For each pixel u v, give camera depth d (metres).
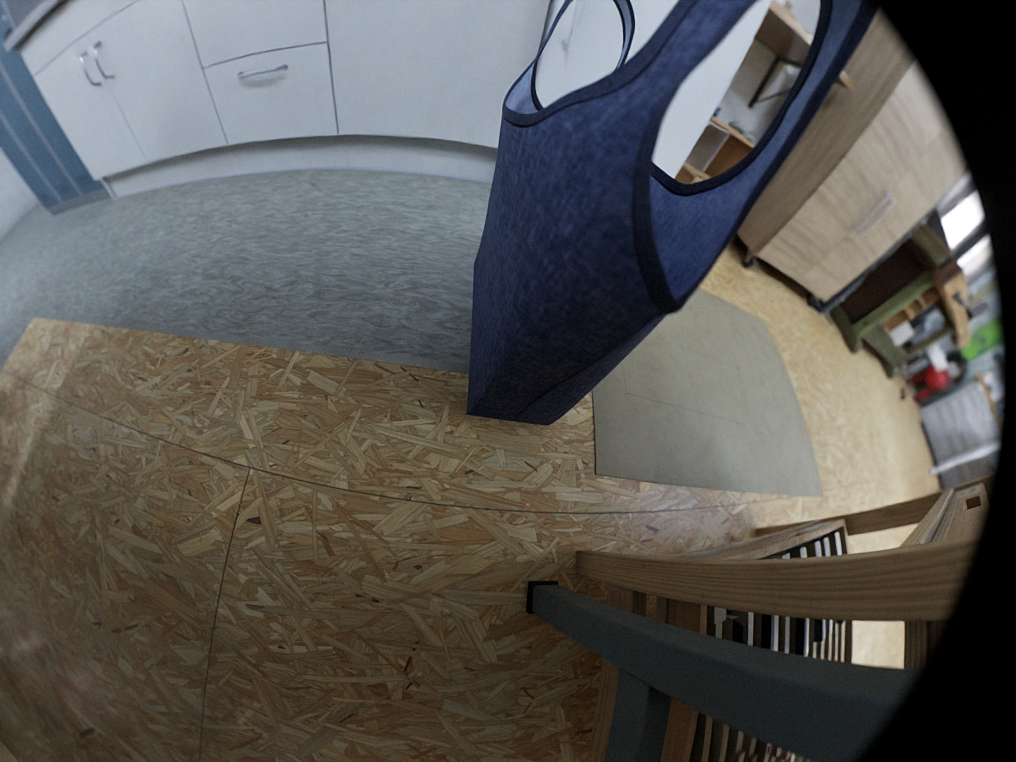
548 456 0.437
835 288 0.652
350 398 0.473
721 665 0.070
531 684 0.266
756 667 0.053
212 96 0.581
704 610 0.156
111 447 0.390
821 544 0.166
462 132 0.695
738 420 0.474
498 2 0.369
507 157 0.232
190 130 0.672
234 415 0.445
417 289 0.599
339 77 0.572
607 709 0.177
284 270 0.619
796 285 0.932
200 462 0.400
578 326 0.204
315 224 0.713
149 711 0.184
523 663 0.283
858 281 0.549
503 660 0.287
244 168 0.886
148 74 0.462
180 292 0.584
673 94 0.072
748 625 0.140
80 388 0.441
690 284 0.160
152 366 0.481
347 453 0.428
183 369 0.482
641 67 0.088
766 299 0.765
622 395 0.495
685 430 0.460
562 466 0.429
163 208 0.811
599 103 0.118
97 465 0.369
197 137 0.700
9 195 0.911
